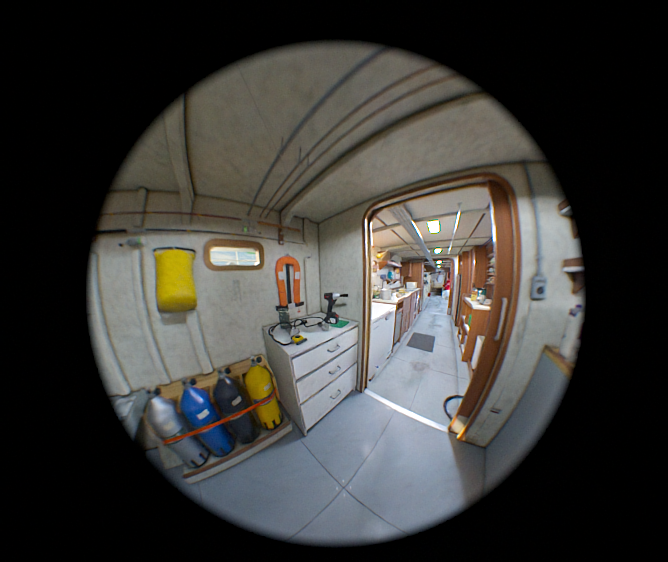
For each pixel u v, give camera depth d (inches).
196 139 10.21
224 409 21.54
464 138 11.53
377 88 7.81
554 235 8.53
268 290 43.04
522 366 14.35
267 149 17.28
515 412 12.96
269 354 40.88
